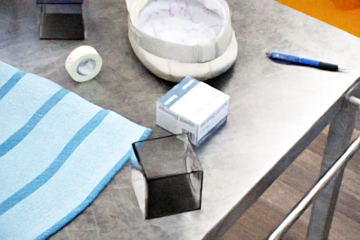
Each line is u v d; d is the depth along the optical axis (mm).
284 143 1266
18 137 1248
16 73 1359
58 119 1285
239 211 1201
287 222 1188
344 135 1522
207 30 1450
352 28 2997
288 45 1443
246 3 1532
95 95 1333
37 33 1448
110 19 1483
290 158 1282
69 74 1369
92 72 1354
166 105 1245
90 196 1169
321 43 1451
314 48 1440
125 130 1269
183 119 1234
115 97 1331
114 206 1164
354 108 1492
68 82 1355
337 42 1454
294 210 1205
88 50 1329
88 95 1333
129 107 1315
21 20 1475
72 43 1430
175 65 1335
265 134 1279
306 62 1401
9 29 1455
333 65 1393
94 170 1208
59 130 1267
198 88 1275
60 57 1401
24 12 1493
